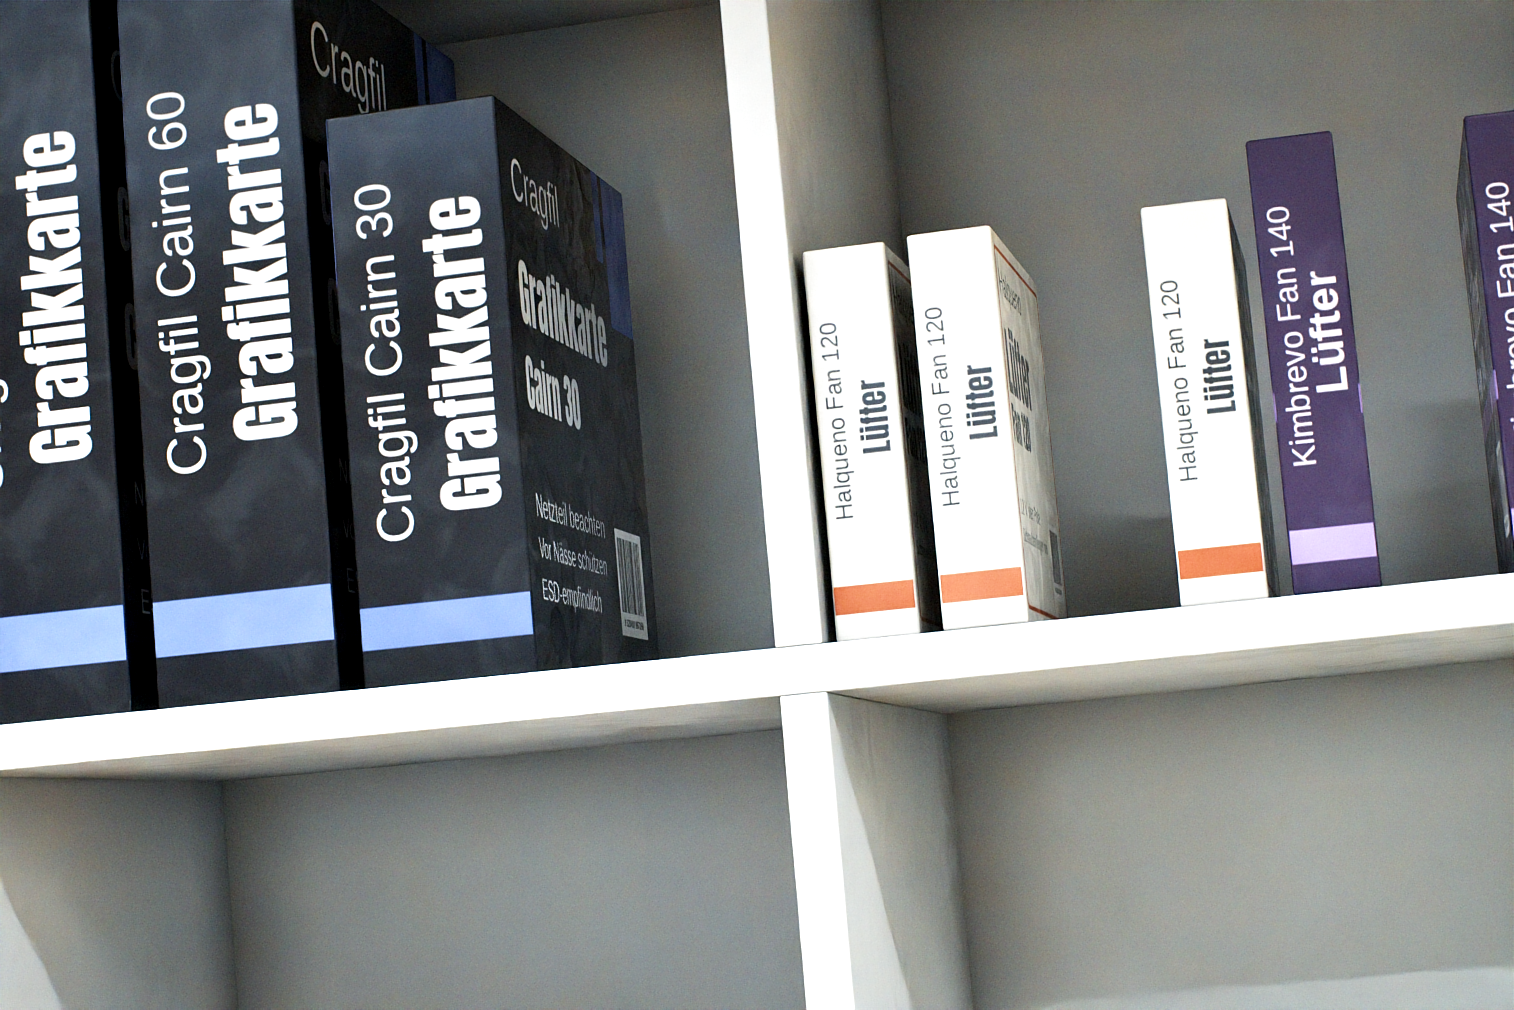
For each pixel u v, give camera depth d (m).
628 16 1.465
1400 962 1.347
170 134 1.205
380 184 1.189
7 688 1.193
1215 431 1.102
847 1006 1.105
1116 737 1.384
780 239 1.137
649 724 1.256
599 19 1.466
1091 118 1.412
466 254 1.179
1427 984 1.344
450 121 1.185
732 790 1.420
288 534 1.178
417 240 1.183
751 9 1.148
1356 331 1.377
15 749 1.185
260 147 1.196
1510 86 1.372
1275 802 1.366
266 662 1.175
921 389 1.124
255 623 1.178
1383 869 1.353
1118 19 1.414
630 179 1.458
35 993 1.250
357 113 1.261
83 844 1.312
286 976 1.459
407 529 1.173
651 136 1.458
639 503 1.346
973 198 1.421
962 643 1.108
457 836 1.447
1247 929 1.363
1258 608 1.086
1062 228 1.411
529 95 1.473
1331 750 1.362
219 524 1.185
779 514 1.127
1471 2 1.379
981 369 1.119
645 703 1.132
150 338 1.199
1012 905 1.387
